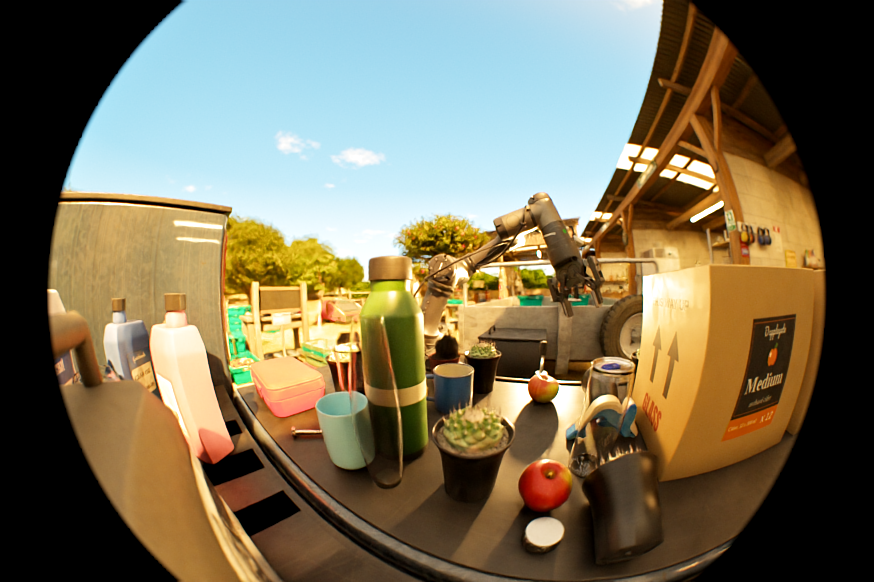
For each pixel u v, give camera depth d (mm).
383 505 166
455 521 145
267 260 7505
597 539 64
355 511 150
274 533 78
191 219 290
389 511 157
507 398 440
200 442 122
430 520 147
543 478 149
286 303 2649
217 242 368
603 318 1060
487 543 110
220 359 367
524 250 10204
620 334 929
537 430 304
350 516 144
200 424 131
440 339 542
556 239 427
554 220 432
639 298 874
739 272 71
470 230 5649
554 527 102
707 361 97
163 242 226
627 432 207
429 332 584
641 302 861
